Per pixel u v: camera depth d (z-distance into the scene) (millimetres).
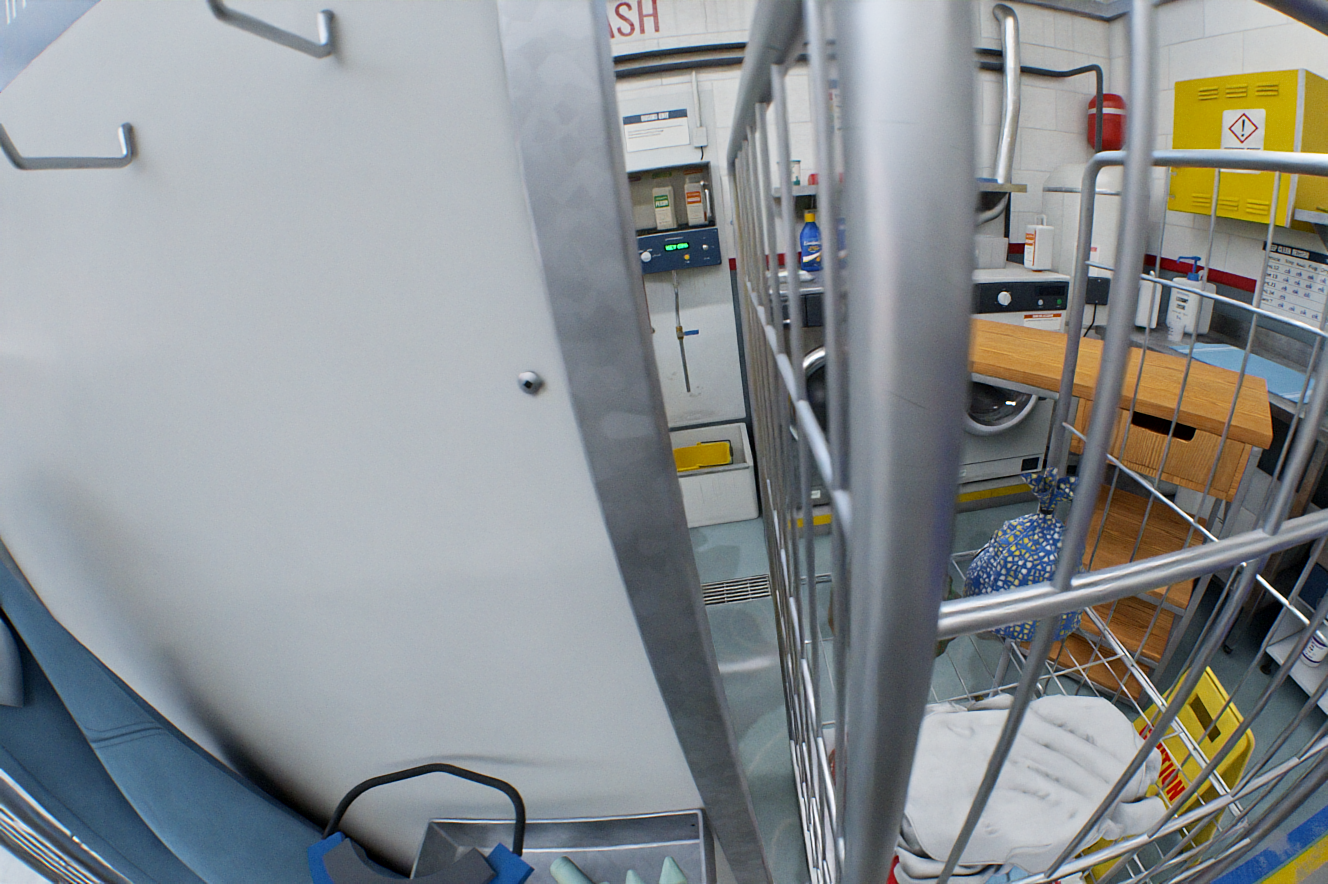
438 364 221
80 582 232
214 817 257
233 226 166
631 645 323
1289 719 1177
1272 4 59
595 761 385
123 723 209
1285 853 848
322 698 320
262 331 193
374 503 249
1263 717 1215
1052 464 948
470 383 228
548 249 195
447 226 192
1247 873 847
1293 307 1482
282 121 151
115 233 144
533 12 148
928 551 101
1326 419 1083
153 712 256
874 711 129
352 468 237
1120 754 502
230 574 255
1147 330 645
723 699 372
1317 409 109
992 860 453
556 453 252
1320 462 1071
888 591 107
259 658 293
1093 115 2092
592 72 164
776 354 344
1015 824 458
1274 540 131
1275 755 1095
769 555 976
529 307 216
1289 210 1202
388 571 272
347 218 180
